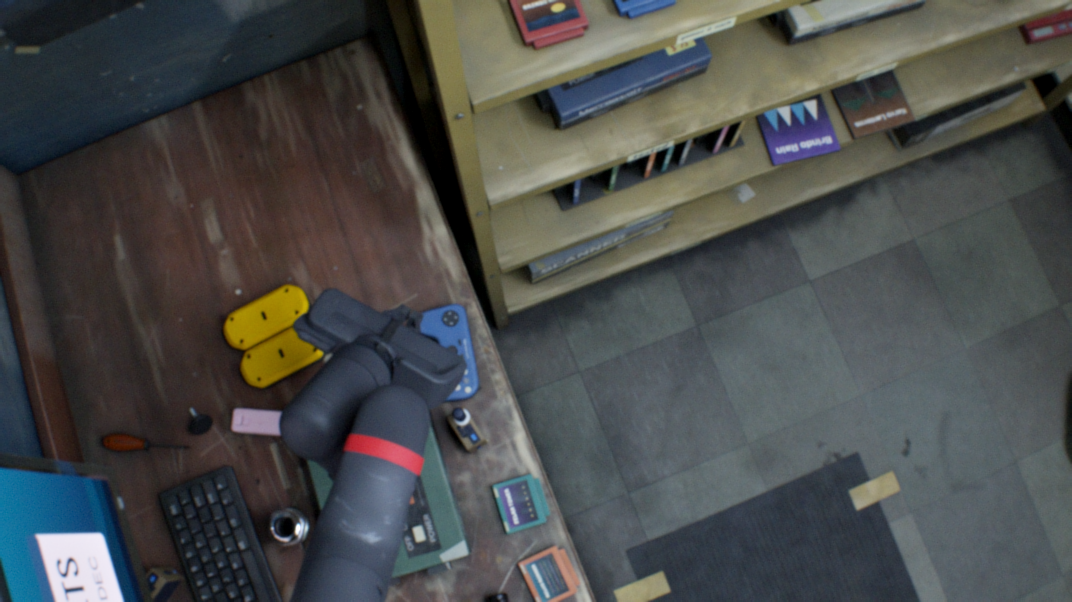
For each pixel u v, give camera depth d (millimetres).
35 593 804
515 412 1366
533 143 1346
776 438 2097
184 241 1431
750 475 2078
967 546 2033
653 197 1705
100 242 1432
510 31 1013
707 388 2125
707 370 2134
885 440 2092
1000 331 2150
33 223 1441
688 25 1014
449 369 1069
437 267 1417
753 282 2182
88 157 1467
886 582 2013
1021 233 2208
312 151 1464
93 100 1368
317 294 1409
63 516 918
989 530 2040
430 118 1829
